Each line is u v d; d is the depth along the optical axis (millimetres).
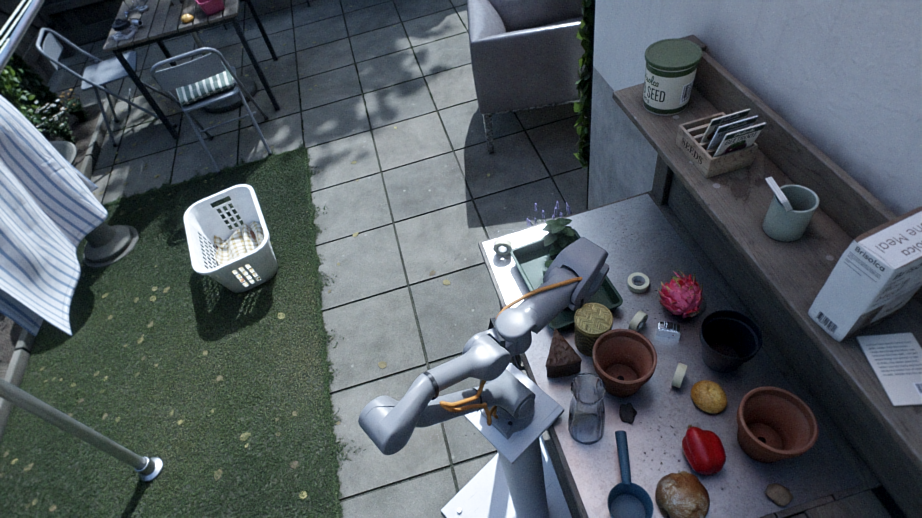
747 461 1099
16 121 941
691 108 1219
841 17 865
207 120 3959
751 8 1059
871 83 847
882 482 1030
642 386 1237
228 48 4676
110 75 3673
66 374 2635
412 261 2742
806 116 1001
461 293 2561
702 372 1235
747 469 1090
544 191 2912
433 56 4021
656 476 1109
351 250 2863
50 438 2414
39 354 2749
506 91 2842
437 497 1979
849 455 1077
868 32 826
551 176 2988
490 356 943
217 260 2891
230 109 3986
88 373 2618
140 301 2875
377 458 2110
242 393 2402
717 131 1006
